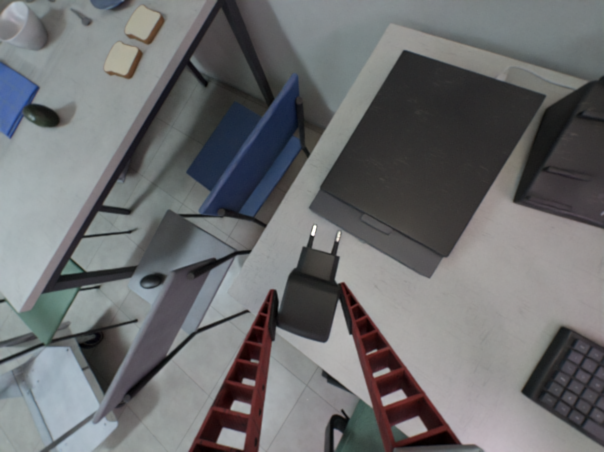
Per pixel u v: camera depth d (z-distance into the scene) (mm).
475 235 360
